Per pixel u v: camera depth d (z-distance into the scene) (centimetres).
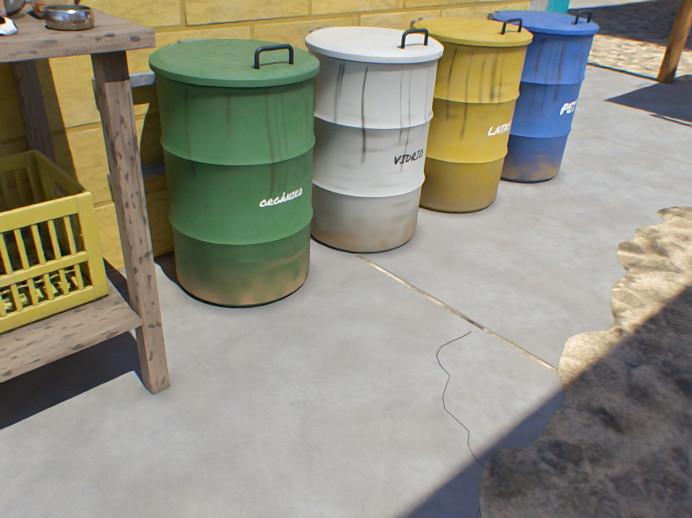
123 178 106.8
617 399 141.0
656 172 277.1
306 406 133.5
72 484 112.3
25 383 134.6
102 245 170.4
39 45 85.9
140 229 113.6
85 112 151.5
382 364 147.4
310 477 116.8
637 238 216.2
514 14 239.5
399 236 195.6
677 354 157.5
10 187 146.5
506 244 206.3
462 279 184.5
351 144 175.3
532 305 174.2
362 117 170.4
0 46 82.6
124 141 104.1
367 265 188.5
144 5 150.8
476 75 197.7
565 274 190.9
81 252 119.7
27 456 117.2
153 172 168.6
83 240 118.8
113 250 173.5
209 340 151.6
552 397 140.7
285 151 145.6
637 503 115.7
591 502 115.3
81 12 90.8
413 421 131.4
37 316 118.1
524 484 118.2
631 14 801.2
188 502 110.4
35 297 116.5
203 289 162.2
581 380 146.3
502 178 257.0
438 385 142.0
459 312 169.2
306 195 160.5
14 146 143.3
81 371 139.0
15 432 122.2
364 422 130.3
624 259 201.7
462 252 199.5
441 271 188.0
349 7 197.4
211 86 131.8
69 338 115.4
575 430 131.6
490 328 163.1
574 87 238.4
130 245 113.6
